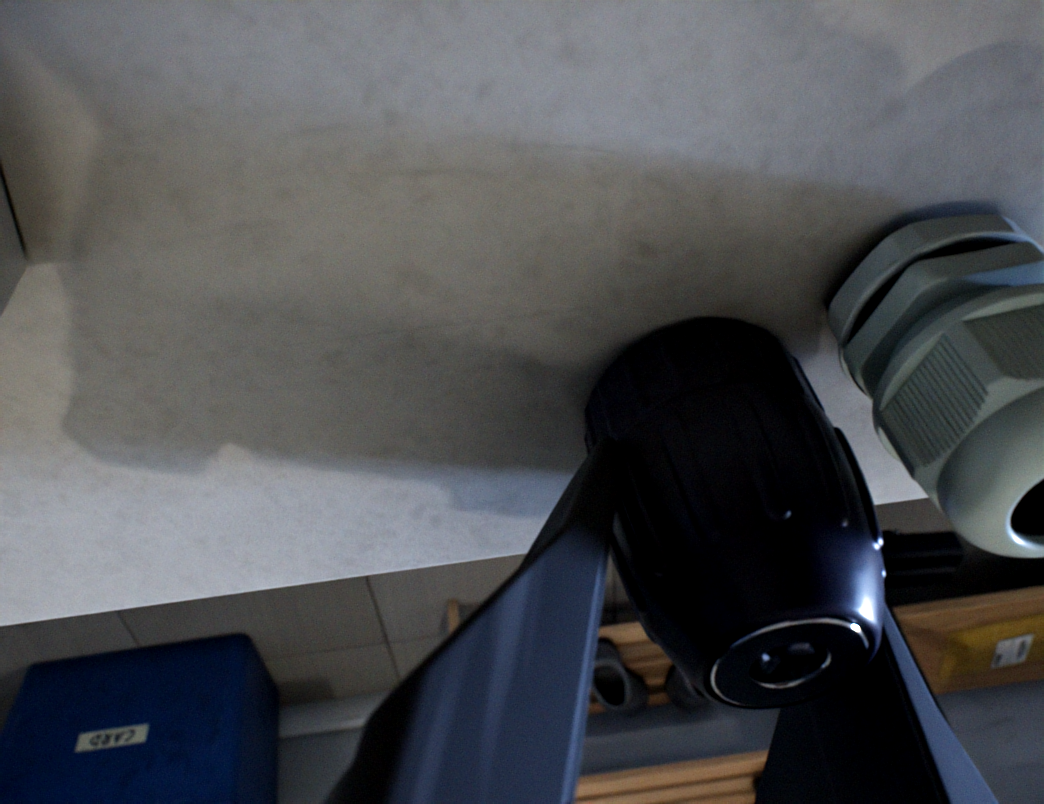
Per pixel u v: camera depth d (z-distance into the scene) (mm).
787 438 135
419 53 122
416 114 128
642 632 1644
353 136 129
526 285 149
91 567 185
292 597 1659
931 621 1595
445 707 89
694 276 152
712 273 152
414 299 149
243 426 163
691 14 122
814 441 136
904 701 129
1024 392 118
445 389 163
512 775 86
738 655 126
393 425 167
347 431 167
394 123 128
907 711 127
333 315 149
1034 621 1619
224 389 157
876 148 139
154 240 136
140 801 1468
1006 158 143
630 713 1740
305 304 147
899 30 127
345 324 151
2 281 125
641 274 150
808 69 129
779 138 136
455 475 178
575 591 112
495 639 99
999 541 126
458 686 91
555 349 159
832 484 131
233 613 1672
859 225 148
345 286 146
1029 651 1672
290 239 139
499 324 154
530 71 125
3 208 126
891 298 141
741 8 122
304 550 188
